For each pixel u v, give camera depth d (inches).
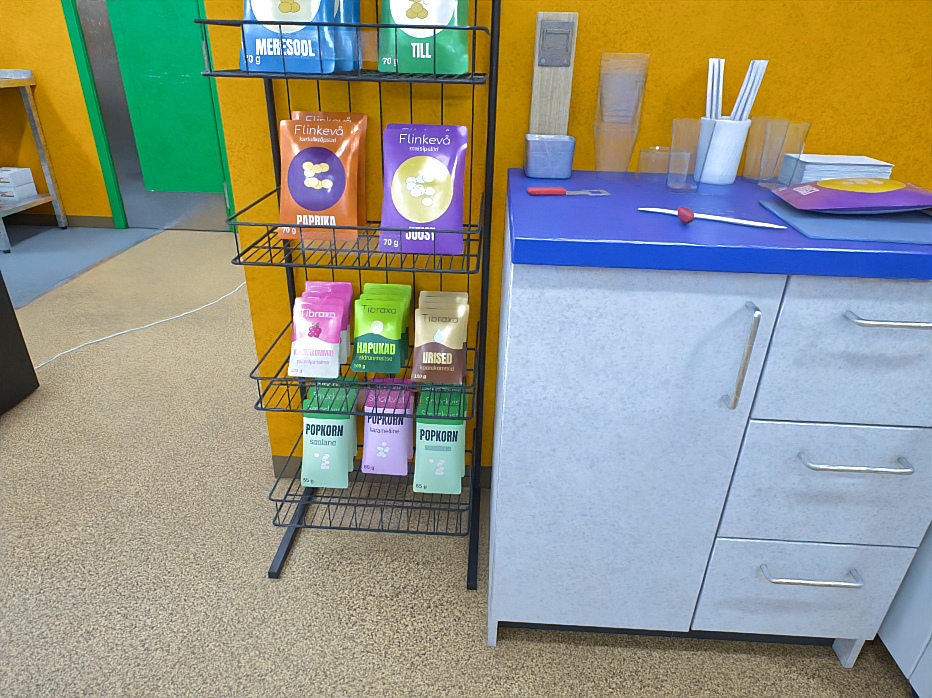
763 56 47.60
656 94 49.21
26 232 153.06
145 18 136.00
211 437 75.76
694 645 50.78
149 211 156.10
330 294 55.27
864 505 40.86
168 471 69.58
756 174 51.63
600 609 46.57
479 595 54.88
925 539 43.92
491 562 49.00
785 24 46.55
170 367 91.72
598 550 43.86
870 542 42.27
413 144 44.75
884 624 47.91
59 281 122.90
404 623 52.02
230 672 47.59
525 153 47.68
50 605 52.79
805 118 49.46
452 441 56.67
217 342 99.73
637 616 46.71
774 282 34.15
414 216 44.51
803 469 39.78
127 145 148.82
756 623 46.41
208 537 60.48
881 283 33.87
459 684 47.15
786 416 38.04
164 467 70.22
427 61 43.12
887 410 37.49
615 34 47.42
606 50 47.95
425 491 57.80
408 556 58.87
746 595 45.14
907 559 42.80
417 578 56.46
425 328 52.59
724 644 50.93
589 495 41.63
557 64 47.23
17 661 47.98
